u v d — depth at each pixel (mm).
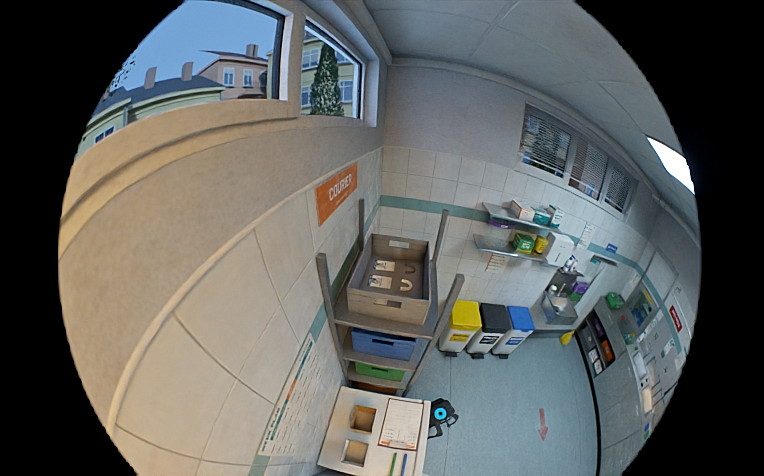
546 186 1216
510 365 1937
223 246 239
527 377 1759
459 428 1418
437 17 370
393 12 375
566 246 1329
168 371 124
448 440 1327
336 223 719
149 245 113
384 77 967
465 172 1355
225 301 251
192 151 185
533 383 1674
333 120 652
